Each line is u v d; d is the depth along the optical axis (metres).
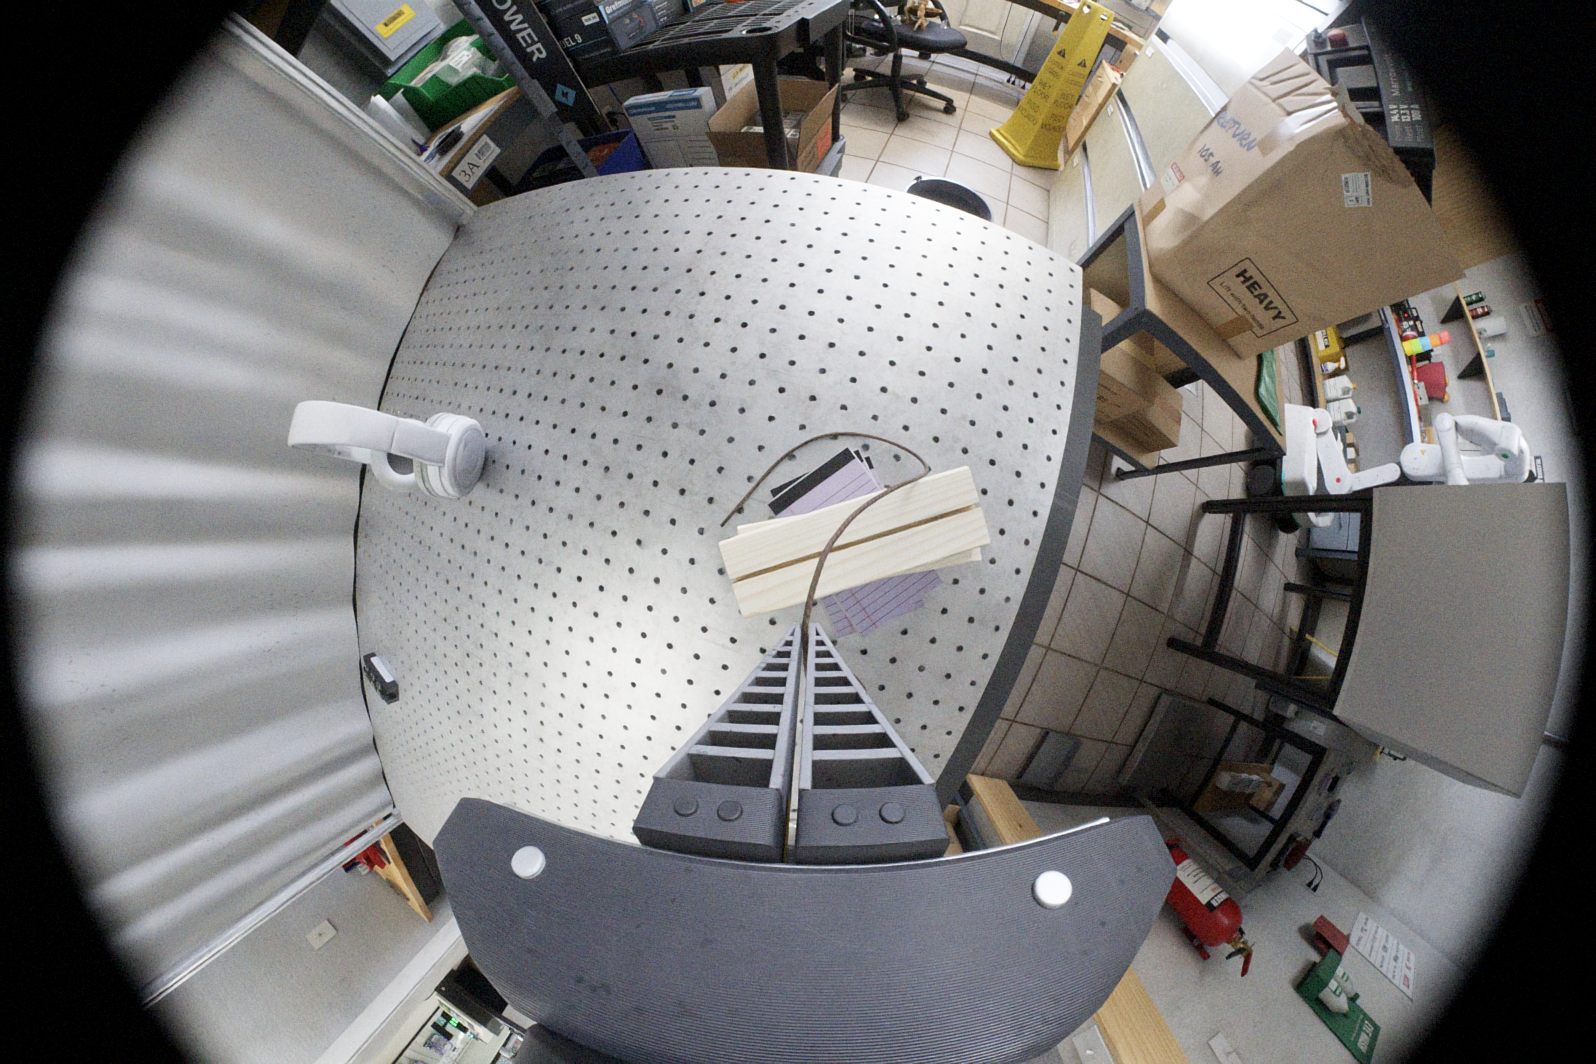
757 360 0.255
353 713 0.313
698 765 0.068
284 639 0.181
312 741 0.209
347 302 0.162
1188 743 0.955
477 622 0.295
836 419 0.255
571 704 0.292
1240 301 0.227
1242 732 0.993
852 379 0.257
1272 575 0.917
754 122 0.462
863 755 0.066
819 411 0.256
